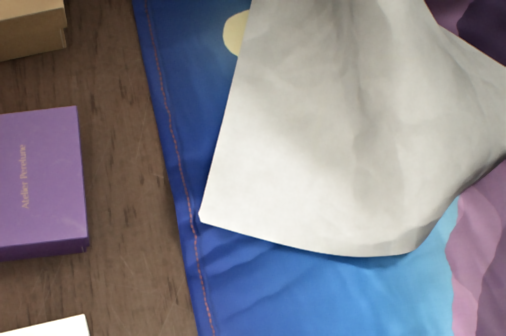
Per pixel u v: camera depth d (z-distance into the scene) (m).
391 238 0.514
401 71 0.486
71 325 0.489
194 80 0.554
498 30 0.566
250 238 0.530
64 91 0.553
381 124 0.500
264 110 0.546
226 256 0.528
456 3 0.570
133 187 0.538
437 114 0.493
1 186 0.509
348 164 0.523
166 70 0.556
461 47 0.540
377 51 0.488
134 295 0.523
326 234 0.525
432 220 0.513
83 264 0.527
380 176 0.507
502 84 0.535
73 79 0.555
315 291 0.524
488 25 0.566
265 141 0.540
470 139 0.503
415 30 0.484
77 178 0.510
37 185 0.509
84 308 0.521
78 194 0.508
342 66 0.519
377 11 0.482
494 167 0.526
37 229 0.503
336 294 0.523
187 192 0.529
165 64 0.557
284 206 0.527
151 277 0.526
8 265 0.527
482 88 0.515
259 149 0.538
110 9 0.567
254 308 0.521
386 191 0.507
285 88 0.548
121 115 0.549
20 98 0.552
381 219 0.513
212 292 0.523
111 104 0.551
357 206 0.520
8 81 0.554
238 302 0.522
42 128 0.517
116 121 0.548
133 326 0.519
